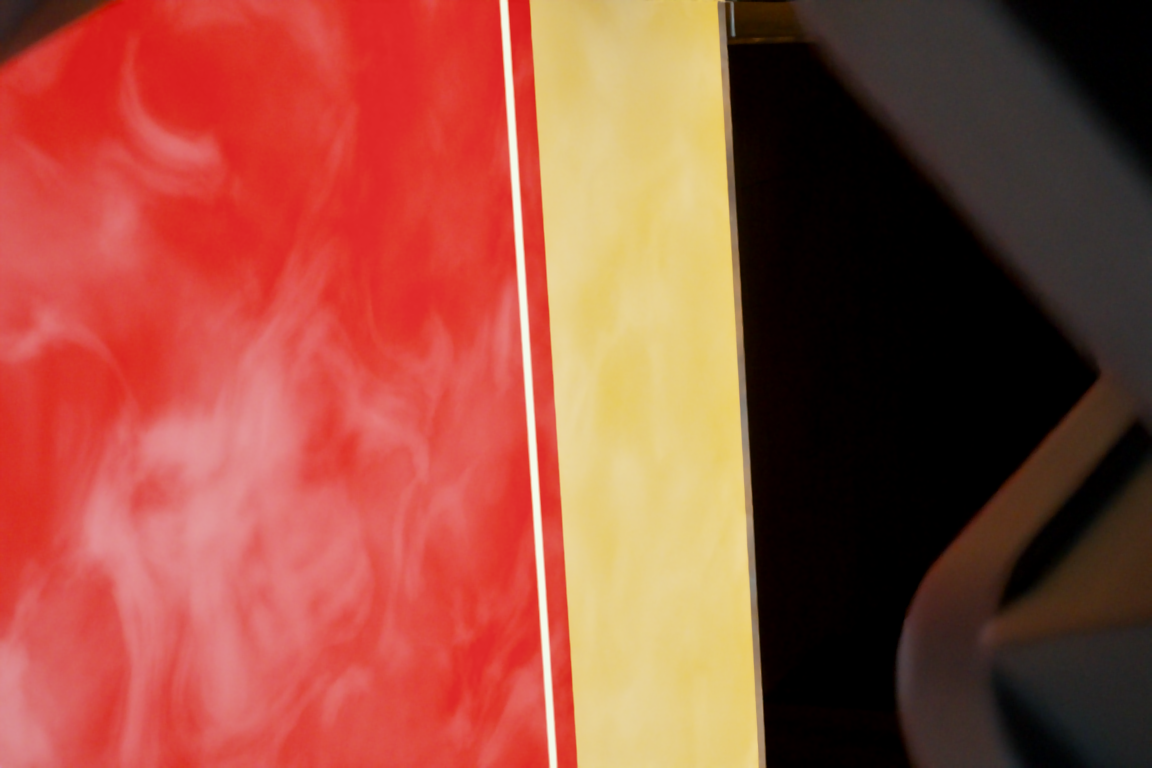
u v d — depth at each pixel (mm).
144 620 299
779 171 2904
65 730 284
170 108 302
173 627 305
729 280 512
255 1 320
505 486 397
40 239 278
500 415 395
